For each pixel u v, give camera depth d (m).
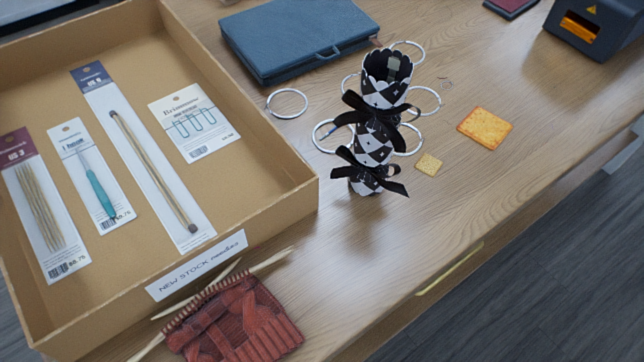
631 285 1.496
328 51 0.736
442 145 0.662
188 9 0.837
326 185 0.618
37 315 0.470
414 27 0.820
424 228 0.582
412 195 0.611
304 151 0.651
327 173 0.629
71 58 0.732
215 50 0.773
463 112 0.701
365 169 0.566
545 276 1.508
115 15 0.728
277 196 0.601
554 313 1.437
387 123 0.481
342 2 0.801
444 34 0.810
